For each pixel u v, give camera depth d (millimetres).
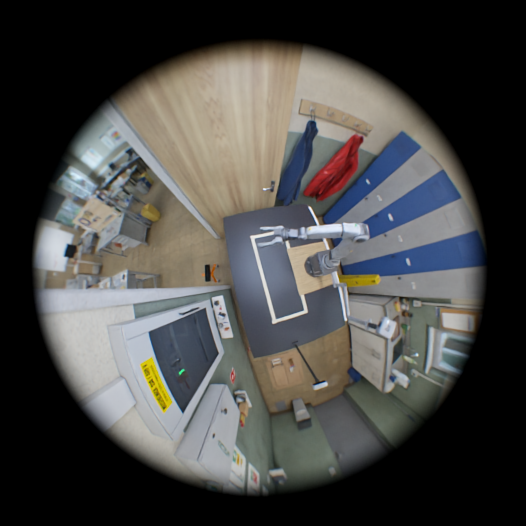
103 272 1647
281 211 1011
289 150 618
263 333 804
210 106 201
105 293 144
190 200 845
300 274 887
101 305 125
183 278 1689
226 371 685
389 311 771
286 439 628
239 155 521
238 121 304
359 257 1247
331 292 869
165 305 394
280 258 920
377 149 452
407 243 545
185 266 1730
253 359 1458
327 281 877
